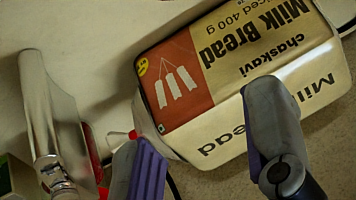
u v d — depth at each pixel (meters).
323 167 0.491
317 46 0.369
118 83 0.475
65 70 0.438
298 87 0.394
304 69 0.377
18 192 0.481
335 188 0.475
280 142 0.123
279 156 0.118
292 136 0.125
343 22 0.514
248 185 0.516
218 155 0.438
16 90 0.437
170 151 0.425
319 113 0.519
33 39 0.398
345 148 0.490
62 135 0.398
